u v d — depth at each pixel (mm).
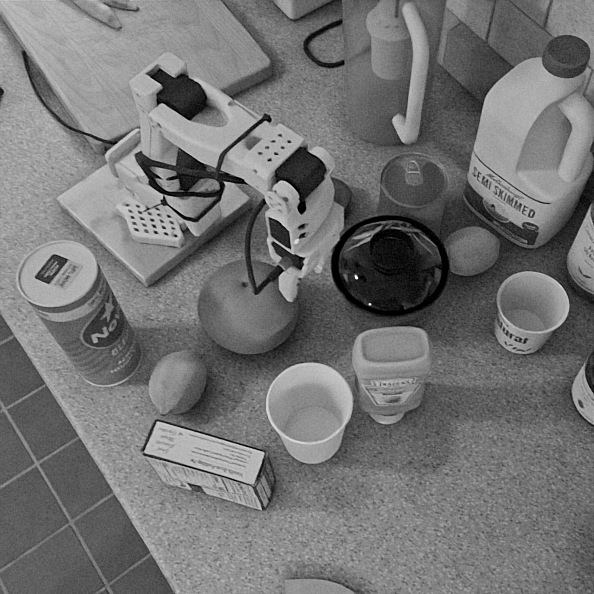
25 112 1033
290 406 813
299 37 1105
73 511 1692
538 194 851
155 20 1085
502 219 921
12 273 918
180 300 903
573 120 791
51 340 877
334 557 768
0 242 938
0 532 1672
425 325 890
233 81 1035
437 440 825
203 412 838
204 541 775
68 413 838
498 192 893
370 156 1006
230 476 715
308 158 667
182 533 778
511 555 771
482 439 826
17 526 1678
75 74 1036
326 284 915
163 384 799
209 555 769
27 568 1638
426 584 758
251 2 1136
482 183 905
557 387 855
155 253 912
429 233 867
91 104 1012
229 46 1064
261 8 1130
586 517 790
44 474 1731
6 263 924
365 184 985
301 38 1104
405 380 738
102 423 832
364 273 817
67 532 1671
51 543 1661
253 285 715
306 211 685
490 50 1013
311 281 916
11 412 1797
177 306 899
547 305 869
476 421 836
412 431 829
